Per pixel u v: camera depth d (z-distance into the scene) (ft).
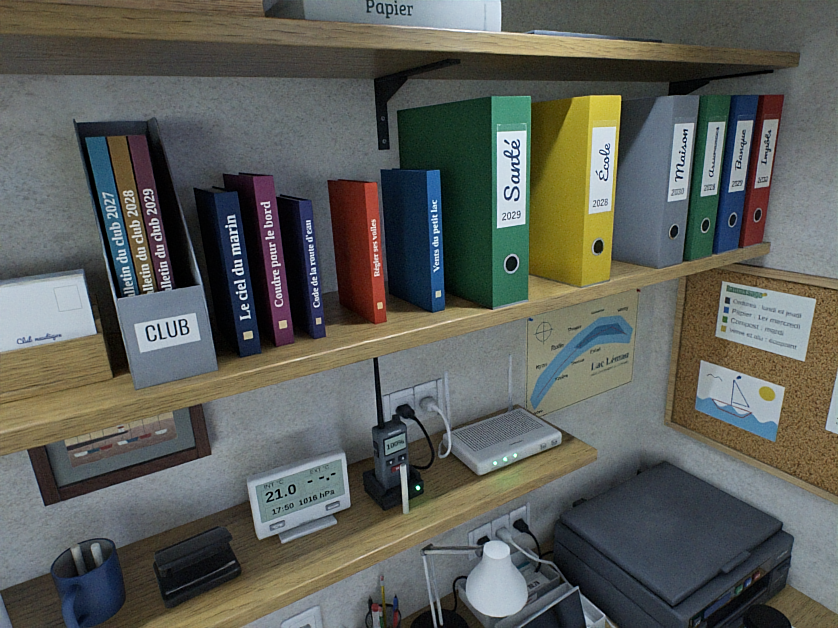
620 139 3.503
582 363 4.749
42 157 2.443
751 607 3.783
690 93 4.392
